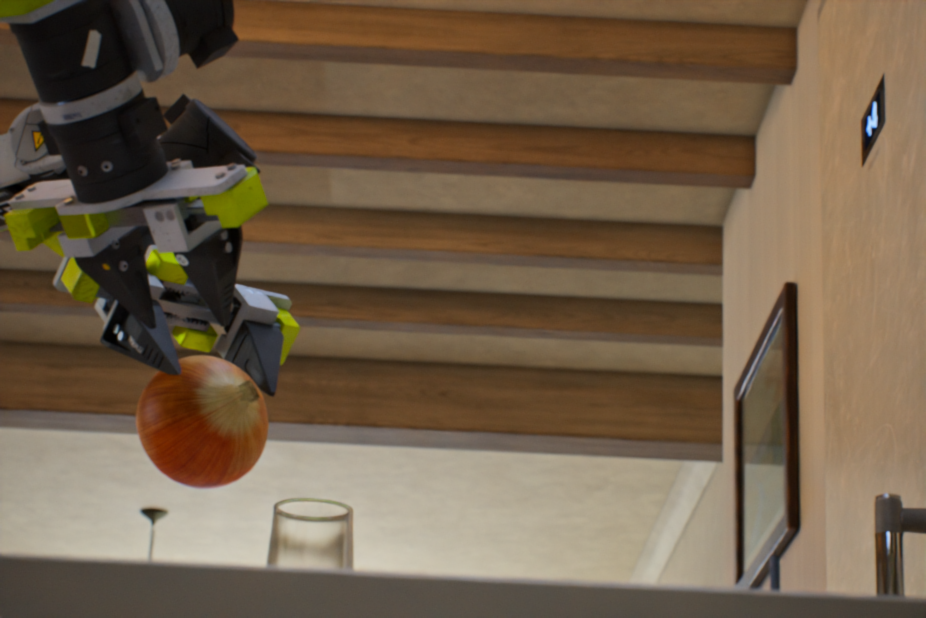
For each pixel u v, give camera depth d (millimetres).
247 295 1422
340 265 5754
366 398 6400
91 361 6412
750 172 4880
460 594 691
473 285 5850
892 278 2210
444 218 5386
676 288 5810
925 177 2086
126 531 10013
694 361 6346
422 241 5364
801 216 4268
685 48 4405
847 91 2494
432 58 4422
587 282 5796
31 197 1314
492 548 10030
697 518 8844
